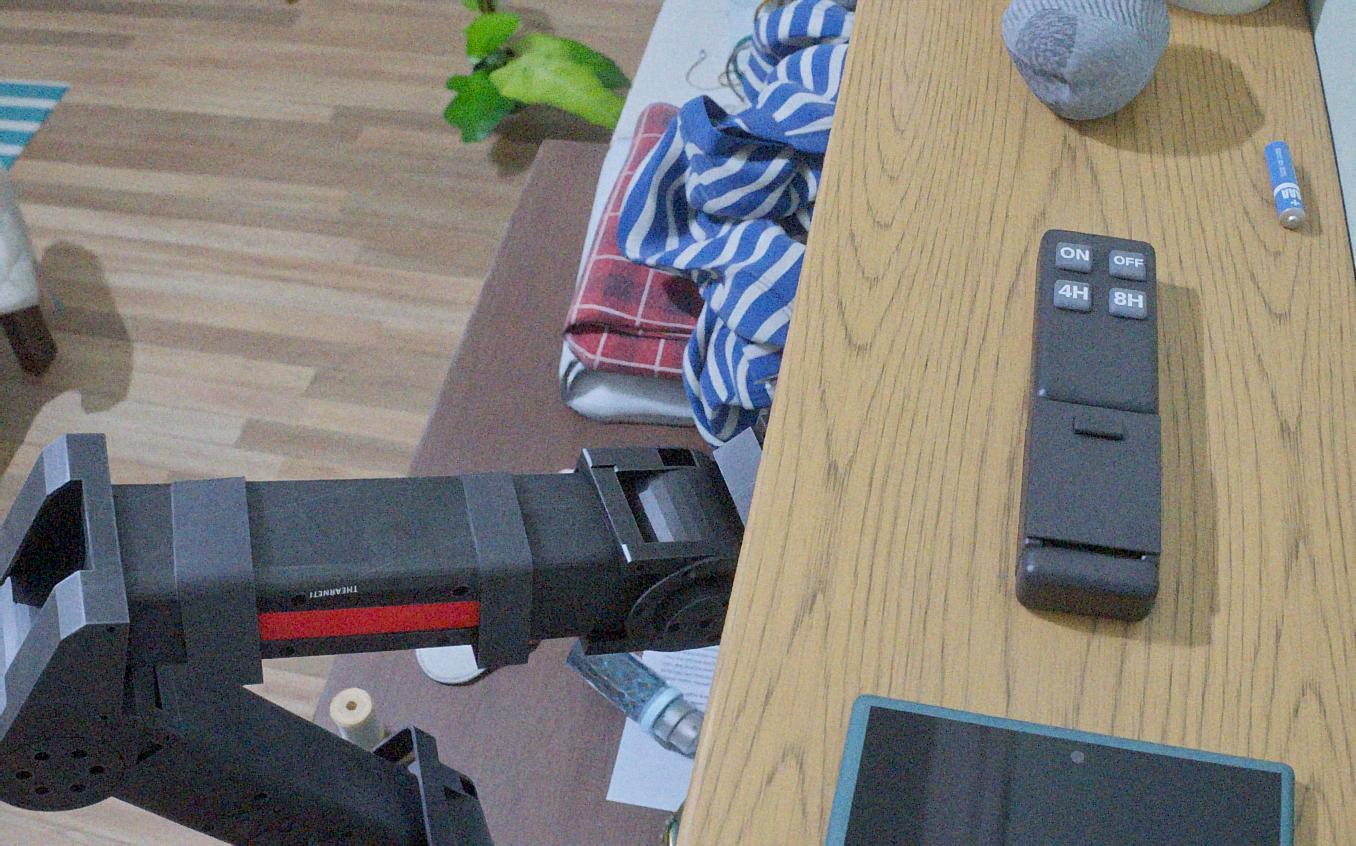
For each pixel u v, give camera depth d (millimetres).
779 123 990
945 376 504
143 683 532
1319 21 634
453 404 1082
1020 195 564
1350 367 506
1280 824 384
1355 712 416
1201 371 505
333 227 2481
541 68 2512
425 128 2649
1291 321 520
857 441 486
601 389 1066
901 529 463
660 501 591
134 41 2863
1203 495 470
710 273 997
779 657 434
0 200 1972
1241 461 479
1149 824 386
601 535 569
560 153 1263
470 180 2553
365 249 2444
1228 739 412
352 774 656
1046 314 496
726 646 437
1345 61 584
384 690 928
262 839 617
